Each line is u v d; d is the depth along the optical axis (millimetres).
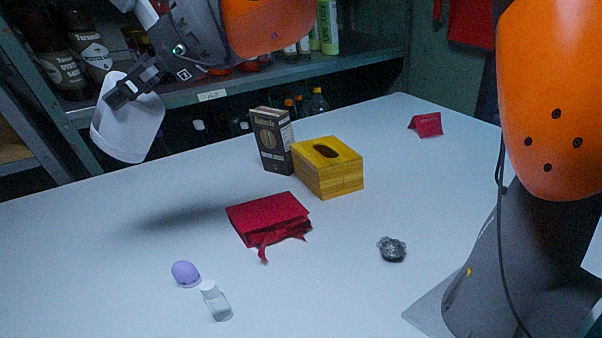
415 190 985
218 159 1041
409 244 816
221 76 1127
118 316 626
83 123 904
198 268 721
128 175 951
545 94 297
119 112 531
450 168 1088
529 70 300
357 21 1774
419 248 808
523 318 536
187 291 676
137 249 750
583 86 281
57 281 674
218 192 919
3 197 1163
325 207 901
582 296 489
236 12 451
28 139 843
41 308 628
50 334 592
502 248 484
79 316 621
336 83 1896
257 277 713
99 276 690
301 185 968
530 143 325
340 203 918
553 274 477
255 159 1055
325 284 711
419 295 705
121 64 1152
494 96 1612
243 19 458
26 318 611
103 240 763
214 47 484
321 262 756
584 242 473
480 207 944
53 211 823
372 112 1372
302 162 910
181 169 989
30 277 677
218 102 1503
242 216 778
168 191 909
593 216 461
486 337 573
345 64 1397
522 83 309
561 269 476
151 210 848
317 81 1804
